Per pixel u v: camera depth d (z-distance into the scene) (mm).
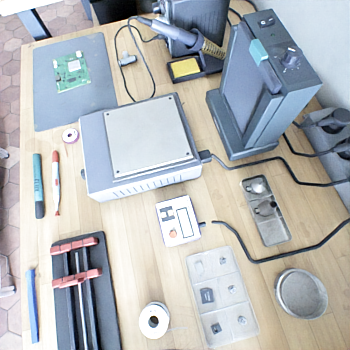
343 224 332
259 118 312
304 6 441
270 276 353
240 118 391
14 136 1449
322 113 409
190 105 483
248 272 357
